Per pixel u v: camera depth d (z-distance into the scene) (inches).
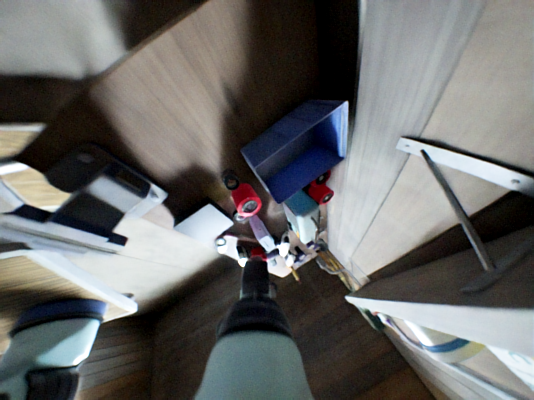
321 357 60.35
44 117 25.14
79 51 22.13
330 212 31.10
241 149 13.40
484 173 6.80
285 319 4.54
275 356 3.30
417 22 5.85
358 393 50.44
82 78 24.29
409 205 12.36
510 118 5.21
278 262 42.36
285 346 3.59
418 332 11.60
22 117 23.76
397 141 10.07
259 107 11.88
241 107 11.32
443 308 5.29
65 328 11.49
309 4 8.67
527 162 5.43
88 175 9.55
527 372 5.53
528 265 3.97
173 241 63.37
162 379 80.14
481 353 13.99
